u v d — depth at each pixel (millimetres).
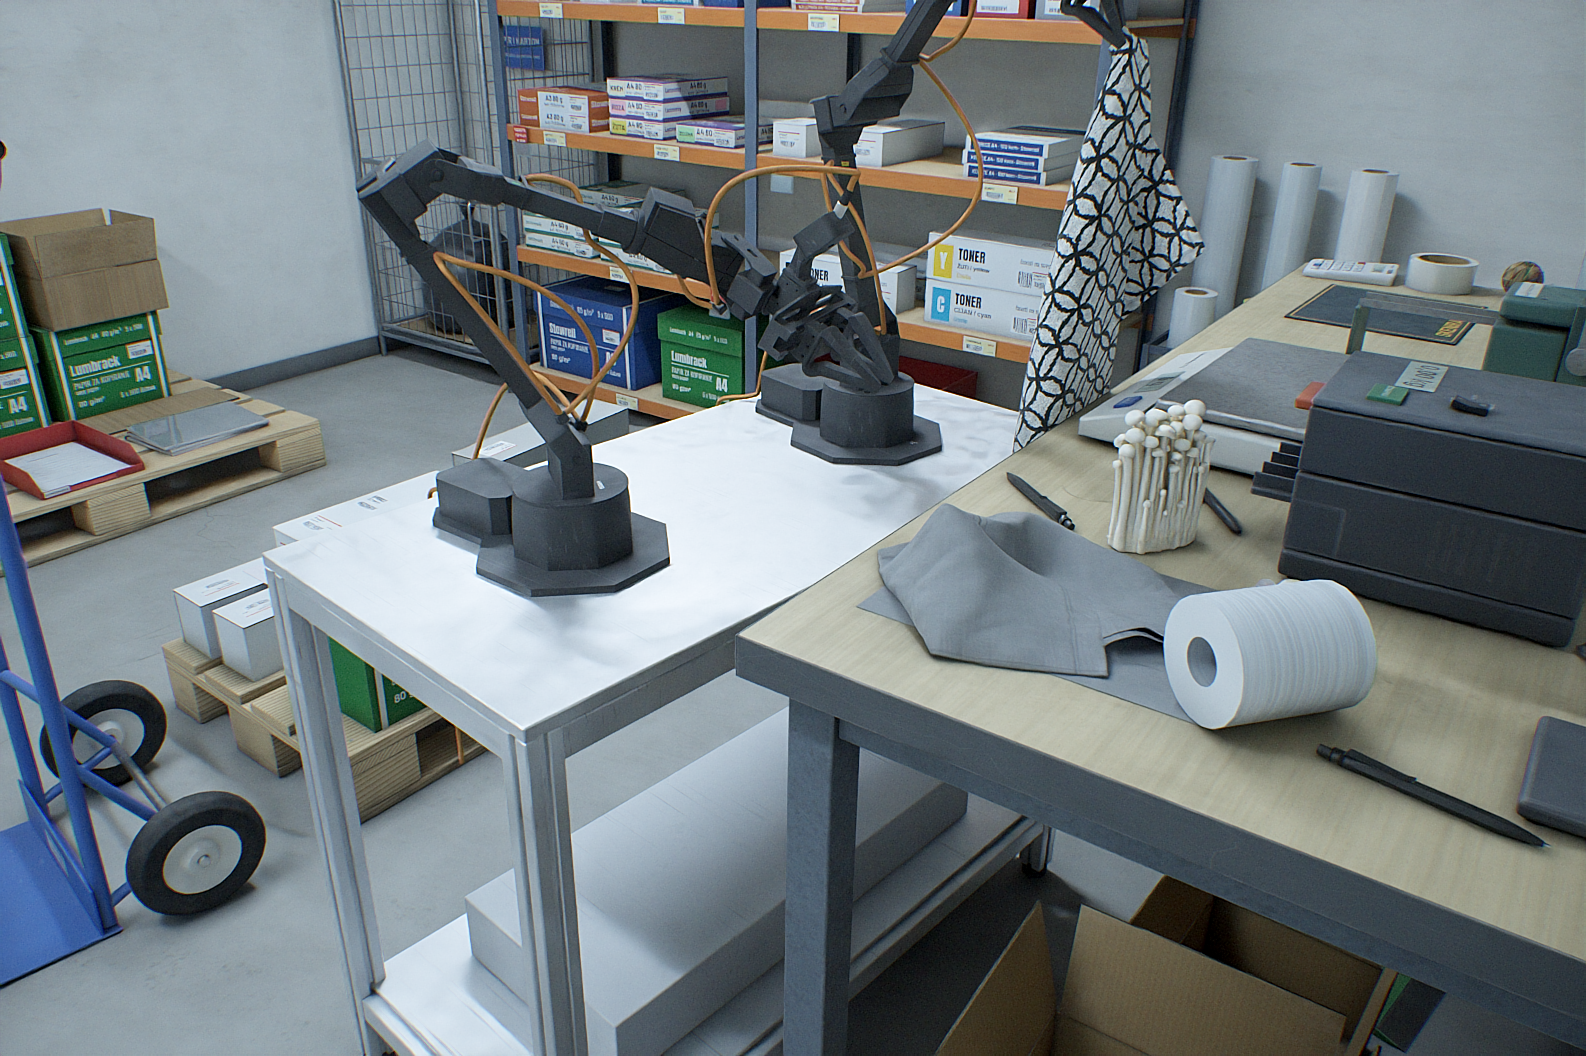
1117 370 3373
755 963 1553
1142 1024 1353
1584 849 719
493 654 1114
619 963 1456
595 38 4066
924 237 3588
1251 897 786
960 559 945
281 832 2044
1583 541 893
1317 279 2073
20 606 1592
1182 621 836
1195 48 2969
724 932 1506
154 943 1809
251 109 3915
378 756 2055
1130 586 1008
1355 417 953
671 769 2222
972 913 1894
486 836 2043
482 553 1285
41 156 3447
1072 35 2631
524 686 1066
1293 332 1760
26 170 3424
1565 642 924
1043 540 1043
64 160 3499
